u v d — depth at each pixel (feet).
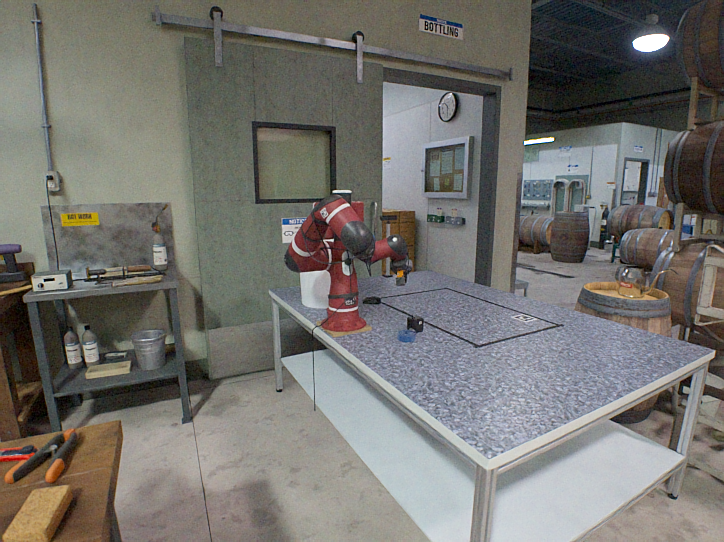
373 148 9.983
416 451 5.581
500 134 12.074
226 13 8.194
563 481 4.914
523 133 12.489
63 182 7.467
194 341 9.132
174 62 7.942
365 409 6.693
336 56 9.411
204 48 7.906
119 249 8.082
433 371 4.560
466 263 14.926
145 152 8.013
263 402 8.351
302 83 8.914
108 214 7.881
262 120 8.678
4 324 6.315
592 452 5.459
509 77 11.576
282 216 9.265
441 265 16.315
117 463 2.692
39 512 1.995
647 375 4.357
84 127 7.459
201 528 5.112
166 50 7.837
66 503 2.140
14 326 6.724
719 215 9.450
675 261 9.369
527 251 29.128
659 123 36.354
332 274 5.866
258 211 8.999
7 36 6.652
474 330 5.894
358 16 9.466
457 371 4.554
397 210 17.505
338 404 6.855
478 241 12.998
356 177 9.919
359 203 5.913
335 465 6.399
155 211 8.261
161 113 8.013
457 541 4.076
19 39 6.740
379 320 6.378
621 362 4.714
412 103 17.062
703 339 5.693
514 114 12.187
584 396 3.942
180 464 6.371
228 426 7.468
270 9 8.563
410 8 10.025
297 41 8.948
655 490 5.650
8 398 6.090
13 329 6.665
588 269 22.382
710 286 5.535
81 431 2.894
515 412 3.682
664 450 5.427
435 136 15.870
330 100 9.272
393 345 5.342
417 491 4.811
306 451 6.753
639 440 5.684
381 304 7.276
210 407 8.132
